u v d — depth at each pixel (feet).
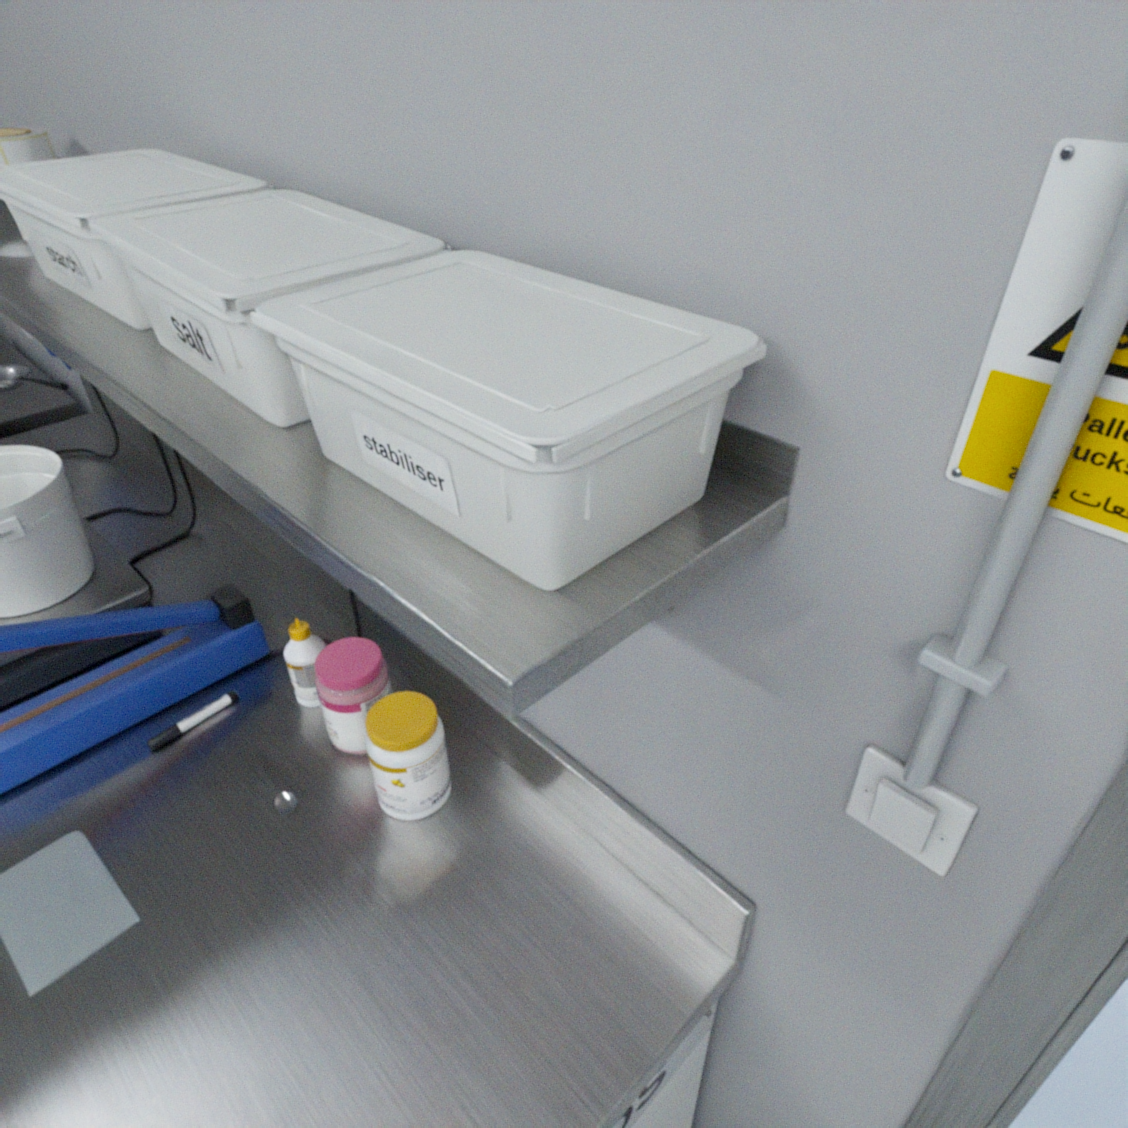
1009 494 1.529
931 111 1.398
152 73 3.460
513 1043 2.776
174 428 2.288
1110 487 1.439
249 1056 2.762
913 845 2.105
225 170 3.123
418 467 1.725
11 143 4.061
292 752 3.810
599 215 2.018
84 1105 2.663
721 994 3.307
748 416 1.947
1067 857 1.818
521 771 3.657
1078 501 1.486
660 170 1.834
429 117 2.320
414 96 2.329
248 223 2.486
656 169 1.841
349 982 2.949
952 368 1.552
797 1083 3.165
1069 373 1.349
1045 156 1.310
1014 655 1.716
